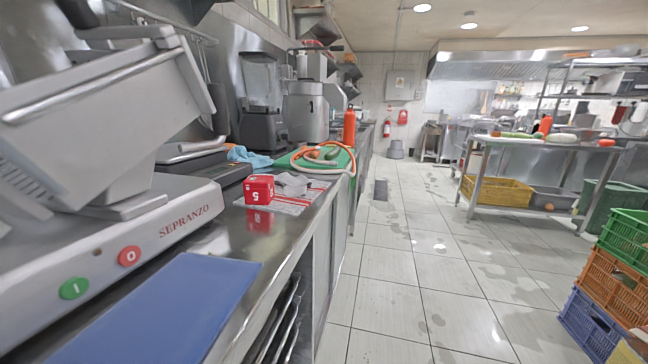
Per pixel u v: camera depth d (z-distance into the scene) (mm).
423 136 5355
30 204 220
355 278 1560
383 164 4675
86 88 219
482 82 4802
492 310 1348
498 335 1198
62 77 217
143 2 761
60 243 260
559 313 1295
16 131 193
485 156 2117
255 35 1402
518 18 2999
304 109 1418
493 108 4813
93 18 301
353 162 1079
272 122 1177
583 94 2821
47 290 235
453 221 2398
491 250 1923
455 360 1072
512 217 2534
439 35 3803
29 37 530
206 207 446
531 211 2187
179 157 621
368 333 1186
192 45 966
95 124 246
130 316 270
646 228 934
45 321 235
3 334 209
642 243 1100
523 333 1213
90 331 251
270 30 1587
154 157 367
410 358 1074
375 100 5373
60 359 223
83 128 236
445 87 4977
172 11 863
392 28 3541
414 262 1744
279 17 1829
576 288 1214
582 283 1186
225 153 803
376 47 4709
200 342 242
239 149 941
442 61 4376
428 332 1203
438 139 5085
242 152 941
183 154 652
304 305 759
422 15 3006
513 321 1280
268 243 425
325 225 933
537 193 2225
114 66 257
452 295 1445
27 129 199
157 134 315
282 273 367
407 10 2867
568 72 2720
